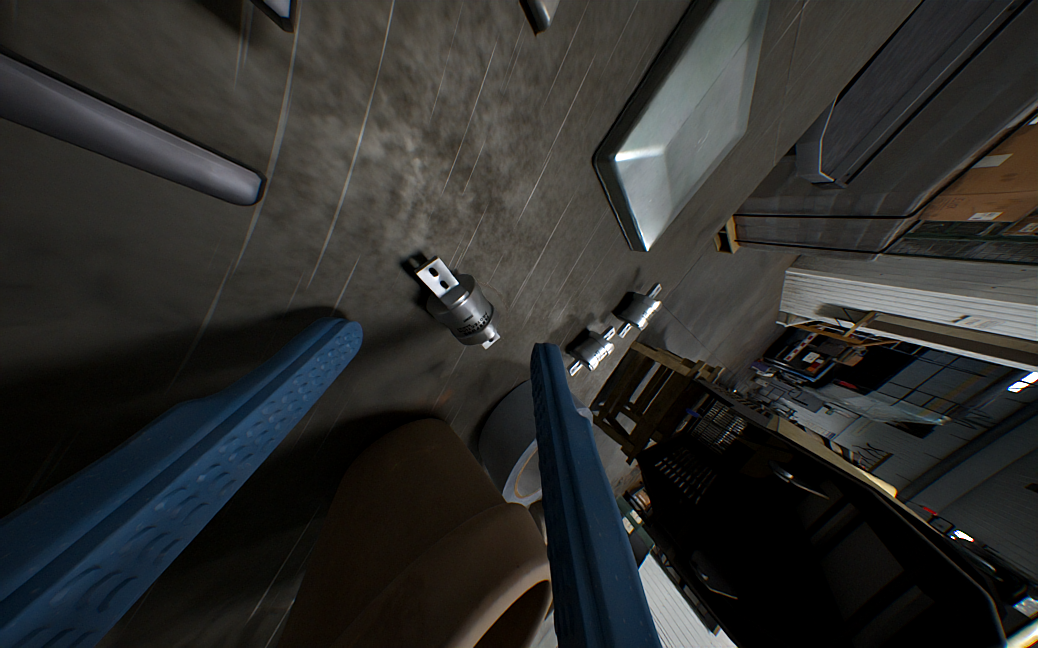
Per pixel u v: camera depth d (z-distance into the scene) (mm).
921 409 8317
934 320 4621
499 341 173
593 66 123
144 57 68
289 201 86
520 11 99
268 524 138
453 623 78
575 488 60
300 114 80
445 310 106
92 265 76
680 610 5808
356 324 97
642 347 2492
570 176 142
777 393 17815
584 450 68
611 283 224
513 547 98
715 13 133
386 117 89
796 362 9039
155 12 67
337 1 77
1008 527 11781
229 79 73
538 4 96
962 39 761
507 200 126
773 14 177
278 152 81
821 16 204
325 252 95
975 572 1160
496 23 96
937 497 14610
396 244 106
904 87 759
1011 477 13412
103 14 65
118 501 51
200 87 72
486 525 100
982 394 7974
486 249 132
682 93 139
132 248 78
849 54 250
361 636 79
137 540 51
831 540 2010
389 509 110
